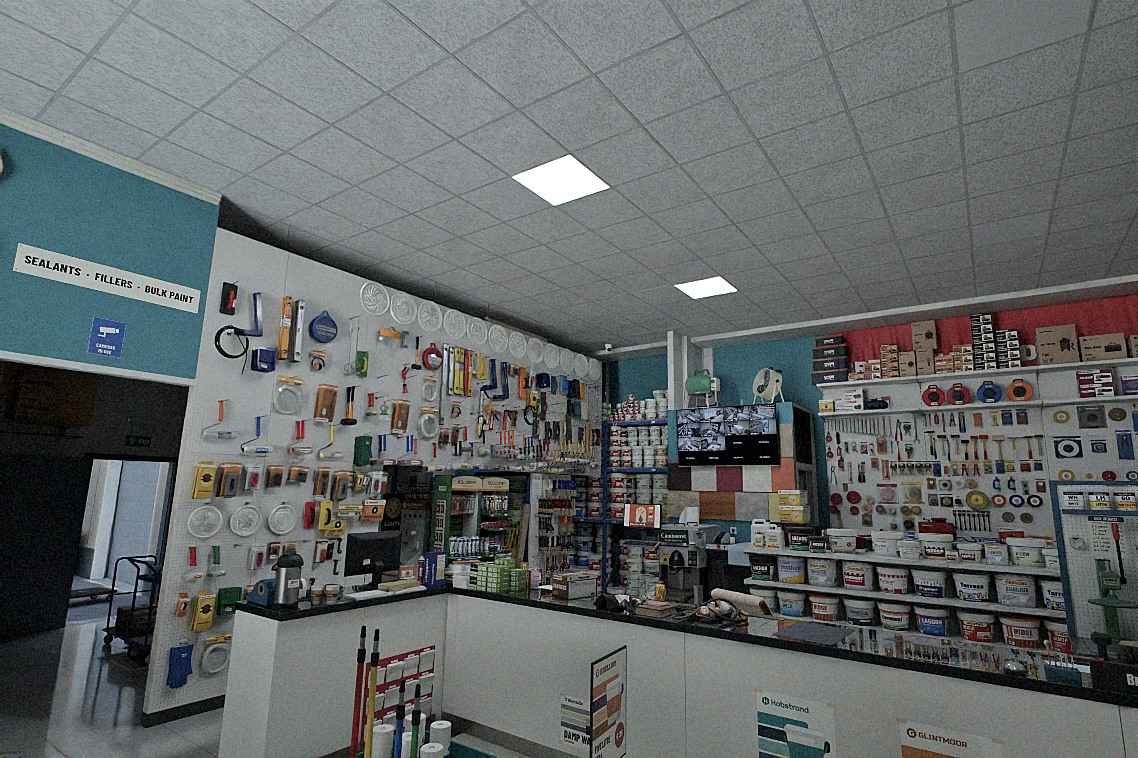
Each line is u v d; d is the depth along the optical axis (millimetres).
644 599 4118
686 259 6328
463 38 3285
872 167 4488
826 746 3013
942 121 3923
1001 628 5616
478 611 4501
